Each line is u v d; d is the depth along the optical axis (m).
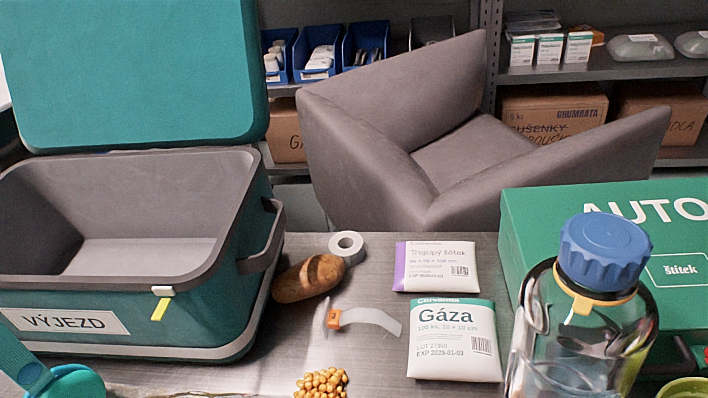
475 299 0.545
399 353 0.545
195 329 0.490
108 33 0.599
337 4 1.977
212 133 0.616
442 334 0.503
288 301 0.602
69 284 0.460
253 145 1.999
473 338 0.496
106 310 0.486
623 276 0.275
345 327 0.583
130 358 0.558
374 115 1.314
